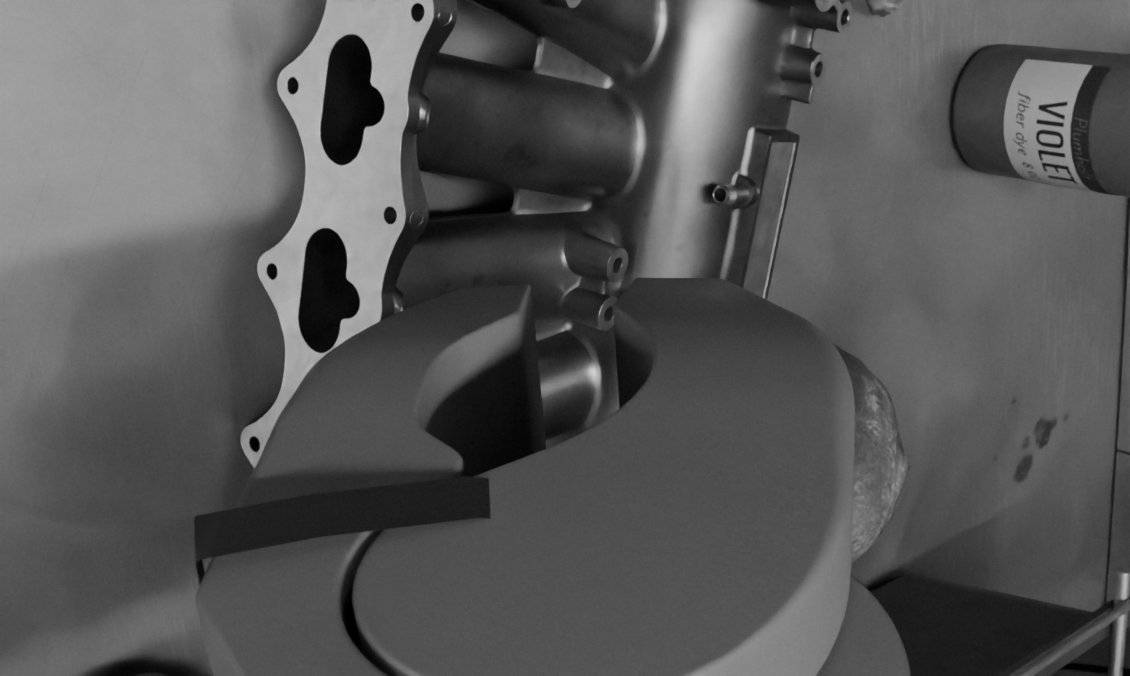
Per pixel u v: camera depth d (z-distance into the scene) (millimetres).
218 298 399
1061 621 557
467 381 190
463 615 127
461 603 129
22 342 366
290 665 122
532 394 218
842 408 159
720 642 121
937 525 641
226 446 411
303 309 389
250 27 385
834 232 551
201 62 379
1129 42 651
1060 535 712
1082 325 679
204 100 382
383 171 361
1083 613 562
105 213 372
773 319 190
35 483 377
